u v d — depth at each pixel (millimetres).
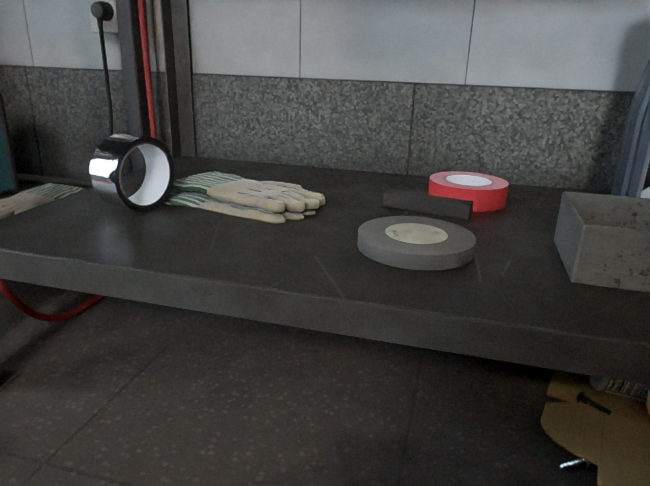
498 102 988
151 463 613
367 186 977
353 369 802
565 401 736
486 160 1029
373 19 1006
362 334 541
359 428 678
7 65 1263
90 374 773
